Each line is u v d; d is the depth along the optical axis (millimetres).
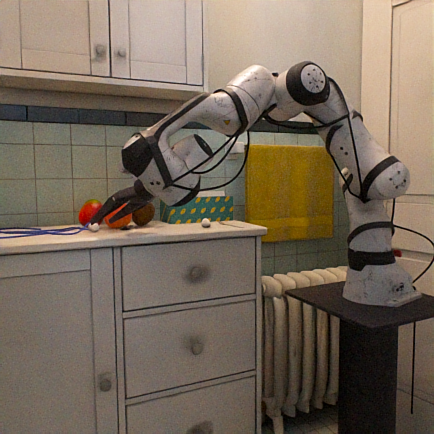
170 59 1240
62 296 980
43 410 981
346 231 1776
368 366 1054
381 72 1372
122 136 1352
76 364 1005
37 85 1178
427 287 1294
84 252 988
